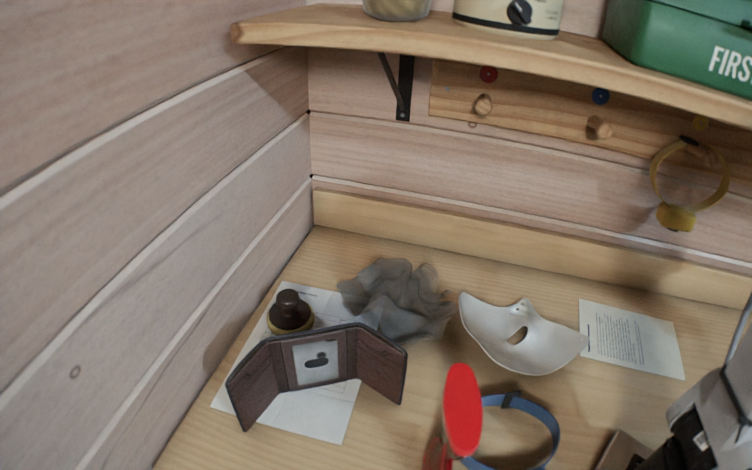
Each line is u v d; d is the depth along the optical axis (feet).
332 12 1.451
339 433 1.457
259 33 1.223
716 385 0.854
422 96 1.977
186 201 1.332
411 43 1.130
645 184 1.888
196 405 1.499
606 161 1.908
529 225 2.217
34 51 0.666
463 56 1.113
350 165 2.309
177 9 1.056
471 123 1.988
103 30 0.827
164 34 1.038
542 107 1.776
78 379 0.946
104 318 1.032
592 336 1.881
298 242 2.416
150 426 1.286
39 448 0.813
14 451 0.738
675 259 2.017
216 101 1.373
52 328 0.849
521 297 2.101
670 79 0.994
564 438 1.448
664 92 0.991
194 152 1.319
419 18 1.277
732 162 1.605
